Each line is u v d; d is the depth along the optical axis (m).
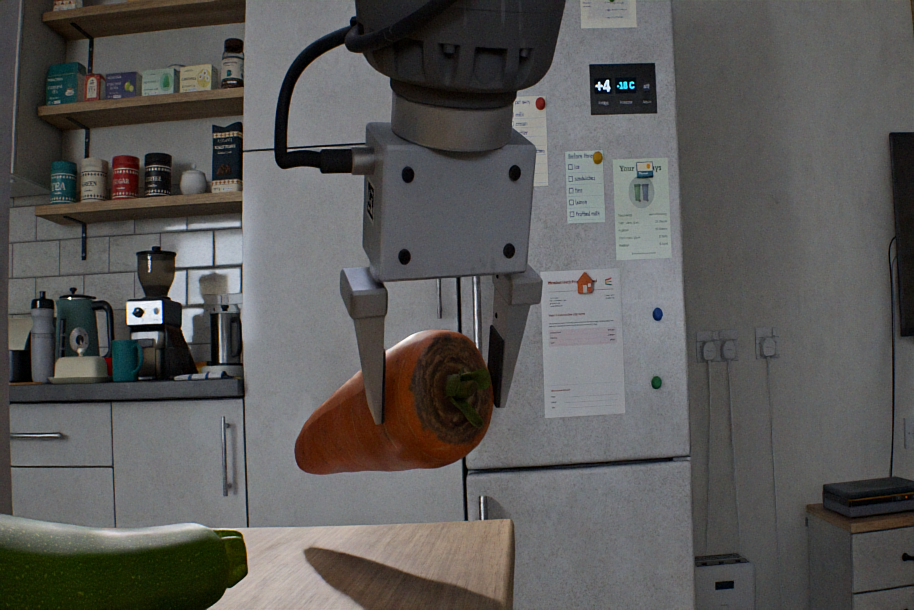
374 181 0.408
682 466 2.232
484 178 0.416
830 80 3.025
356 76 2.311
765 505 2.912
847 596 2.479
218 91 2.662
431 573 0.483
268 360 2.245
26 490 2.163
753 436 2.923
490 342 0.474
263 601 0.420
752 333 2.945
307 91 2.297
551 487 2.202
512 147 0.419
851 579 2.453
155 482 2.198
